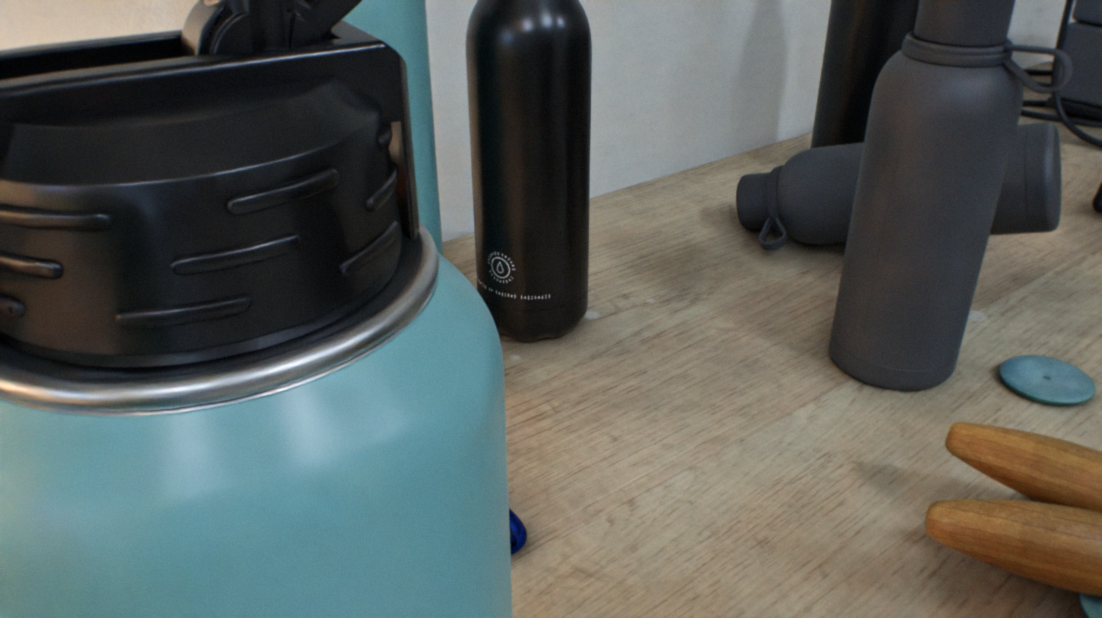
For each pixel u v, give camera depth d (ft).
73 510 0.366
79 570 0.371
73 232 0.354
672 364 1.790
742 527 1.387
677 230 2.352
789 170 2.183
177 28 1.764
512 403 1.673
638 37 2.498
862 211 1.616
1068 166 2.769
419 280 0.451
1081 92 3.110
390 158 0.457
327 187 0.388
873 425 1.615
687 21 2.588
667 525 1.391
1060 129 3.083
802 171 2.154
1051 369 1.740
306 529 0.386
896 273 1.594
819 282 2.097
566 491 1.459
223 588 0.383
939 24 1.438
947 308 1.614
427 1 2.067
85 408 0.371
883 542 1.359
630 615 1.236
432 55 2.129
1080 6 3.031
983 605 1.252
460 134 2.263
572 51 1.577
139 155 0.351
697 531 1.379
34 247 0.360
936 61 1.447
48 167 0.349
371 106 0.427
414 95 1.497
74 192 0.347
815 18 2.930
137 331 0.373
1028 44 3.855
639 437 1.584
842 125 2.521
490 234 1.744
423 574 0.444
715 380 1.740
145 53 0.434
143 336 0.374
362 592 0.419
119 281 0.363
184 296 0.371
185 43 0.425
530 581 1.290
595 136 2.544
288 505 0.381
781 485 1.472
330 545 0.396
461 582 0.477
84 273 0.362
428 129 1.562
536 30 1.539
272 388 0.387
